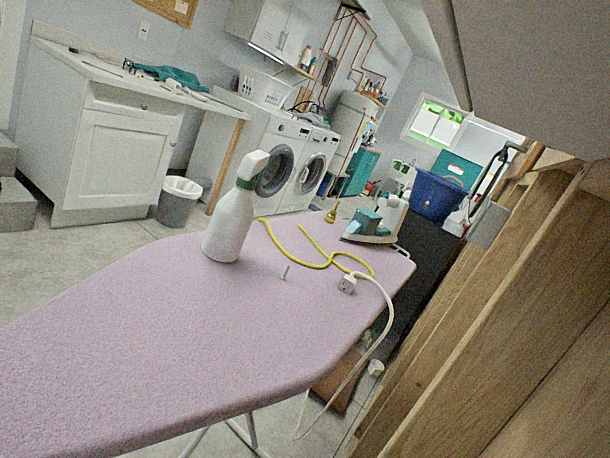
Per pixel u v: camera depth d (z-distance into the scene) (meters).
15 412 0.264
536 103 0.244
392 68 6.010
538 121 0.293
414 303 2.088
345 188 5.425
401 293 2.120
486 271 0.771
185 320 0.432
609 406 0.263
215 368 0.385
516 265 0.406
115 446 0.280
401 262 1.003
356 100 4.588
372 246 1.025
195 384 0.356
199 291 0.496
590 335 0.350
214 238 0.576
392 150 6.852
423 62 6.429
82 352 0.334
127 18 2.146
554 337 0.379
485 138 6.065
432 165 6.525
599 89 0.170
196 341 0.409
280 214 3.642
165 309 0.435
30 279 1.498
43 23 1.801
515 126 0.361
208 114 2.907
